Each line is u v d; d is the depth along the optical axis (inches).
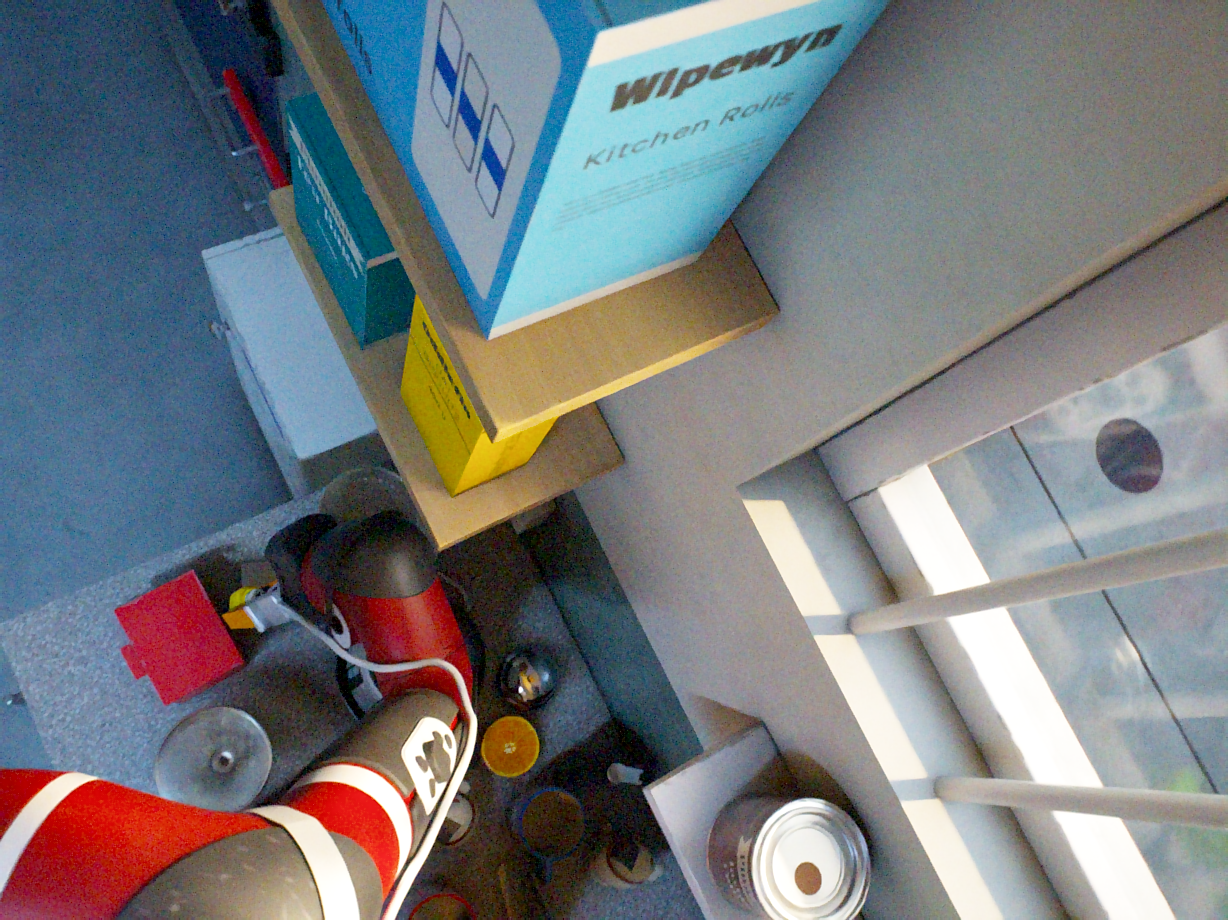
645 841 49.43
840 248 19.39
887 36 16.14
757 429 25.23
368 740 26.61
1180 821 19.14
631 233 18.10
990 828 27.07
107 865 18.81
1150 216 13.35
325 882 19.79
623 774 44.40
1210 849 98.20
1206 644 104.05
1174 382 111.62
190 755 43.52
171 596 43.93
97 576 78.96
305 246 33.22
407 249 20.20
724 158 16.76
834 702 27.67
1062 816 25.75
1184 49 12.07
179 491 82.08
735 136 16.07
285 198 33.45
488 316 19.34
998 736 26.40
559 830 48.30
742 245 22.21
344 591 34.06
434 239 20.38
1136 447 107.90
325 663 47.70
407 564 34.05
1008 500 102.25
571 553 45.08
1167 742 99.96
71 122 87.35
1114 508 105.34
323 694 47.33
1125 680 100.50
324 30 20.91
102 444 81.47
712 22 12.25
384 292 29.11
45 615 45.18
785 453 24.48
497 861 47.46
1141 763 98.62
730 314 21.70
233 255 61.51
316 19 20.93
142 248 86.21
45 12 89.20
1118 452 107.13
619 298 21.11
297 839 20.30
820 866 28.40
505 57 13.79
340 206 26.75
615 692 48.20
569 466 33.66
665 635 38.14
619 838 46.53
